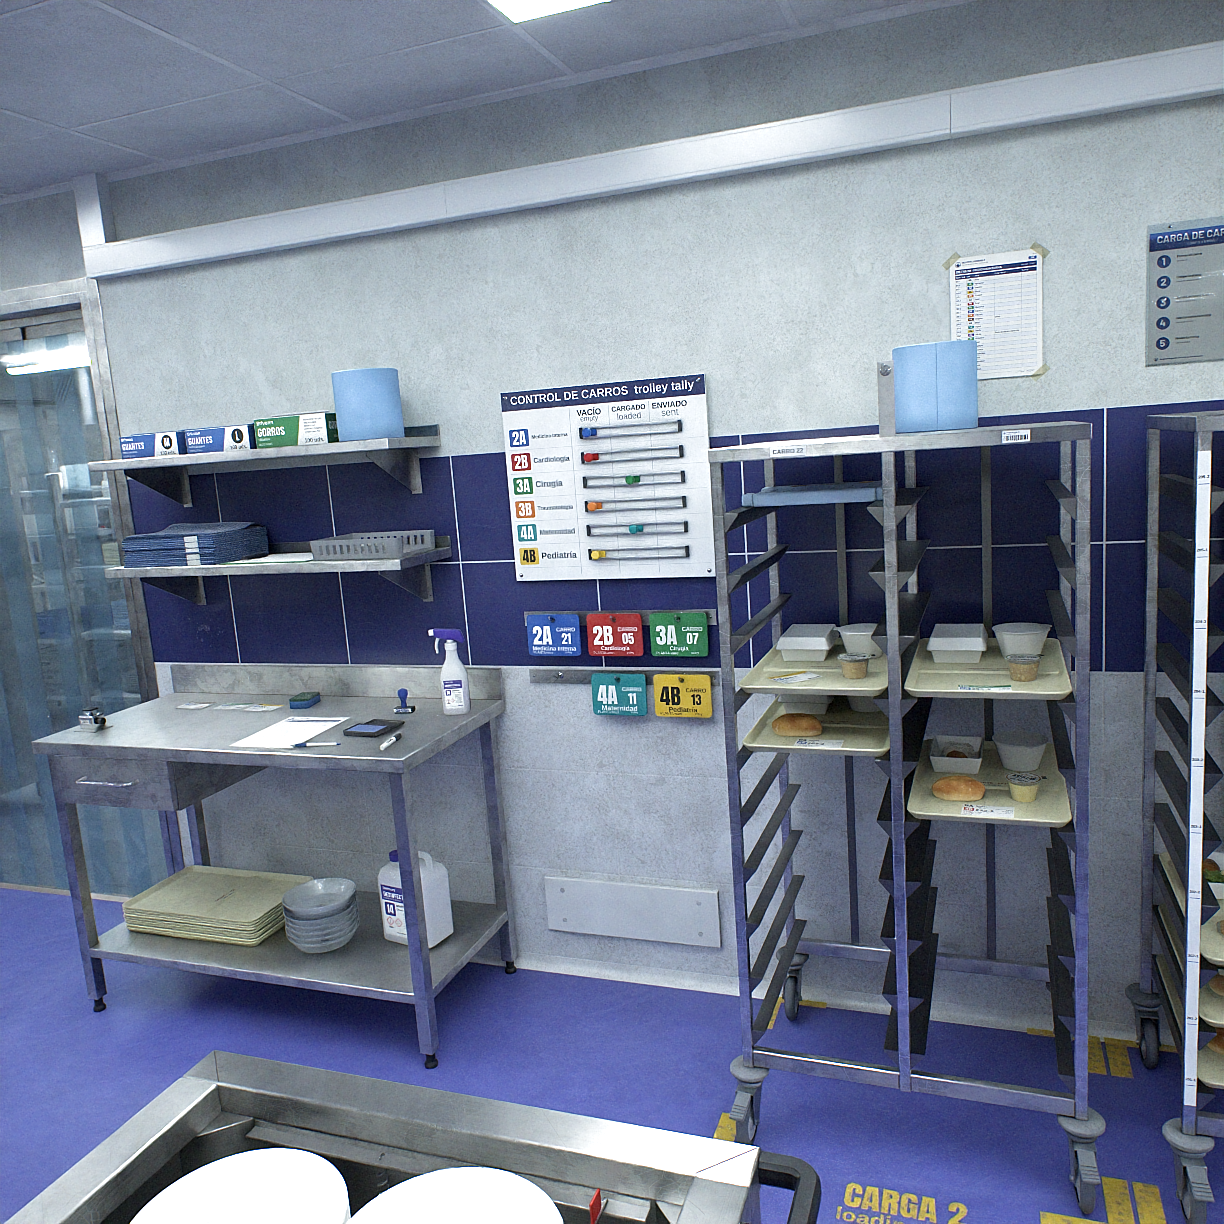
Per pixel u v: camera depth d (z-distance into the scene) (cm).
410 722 294.6
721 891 302.0
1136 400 241.7
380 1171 125.9
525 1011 302.7
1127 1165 223.8
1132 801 257.9
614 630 295.0
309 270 313.1
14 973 349.8
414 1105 120.8
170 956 307.0
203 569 309.9
